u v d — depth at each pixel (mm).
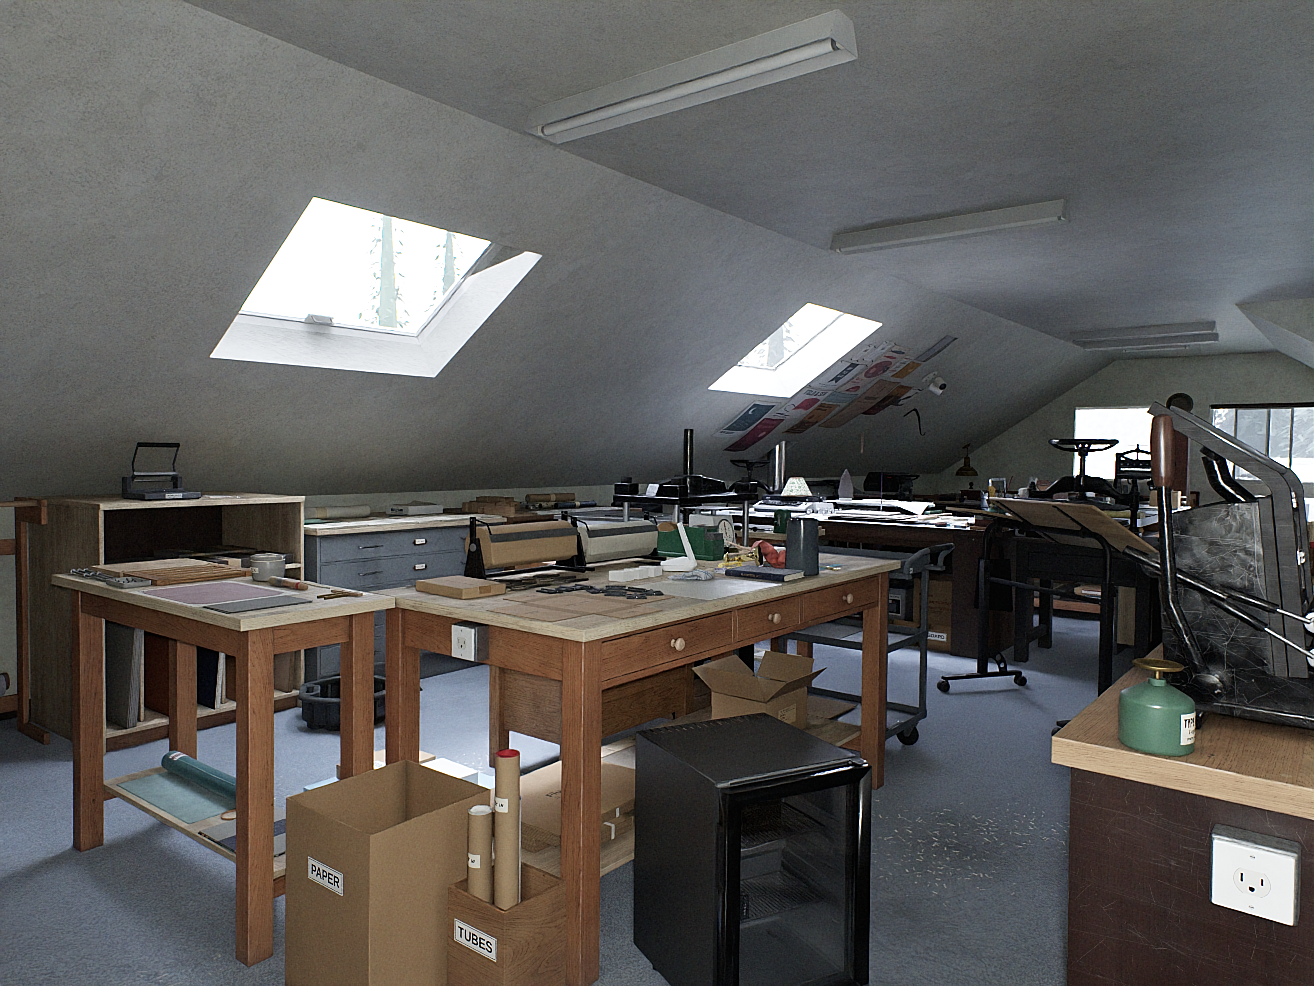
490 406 5479
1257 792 1189
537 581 2838
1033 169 4005
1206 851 1235
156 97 2812
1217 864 1180
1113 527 4104
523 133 3601
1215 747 1306
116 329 3586
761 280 5598
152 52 2685
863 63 2930
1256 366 11072
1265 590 1366
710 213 4698
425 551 5018
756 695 3300
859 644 3708
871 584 3395
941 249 5567
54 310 3370
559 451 6536
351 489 5633
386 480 5734
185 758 3003
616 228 4448
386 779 2382
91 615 2902
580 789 2152
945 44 2794
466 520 5222
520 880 2146
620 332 5384
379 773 2364
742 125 3485
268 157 3182
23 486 4200
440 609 2405
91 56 2622
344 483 5524
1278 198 4460
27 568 4350
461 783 2285
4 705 4071
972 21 2648
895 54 2864
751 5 2559
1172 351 10961
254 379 4240
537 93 3198
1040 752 3951
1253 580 1375
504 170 3748
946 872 2812
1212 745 1315
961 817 3234
